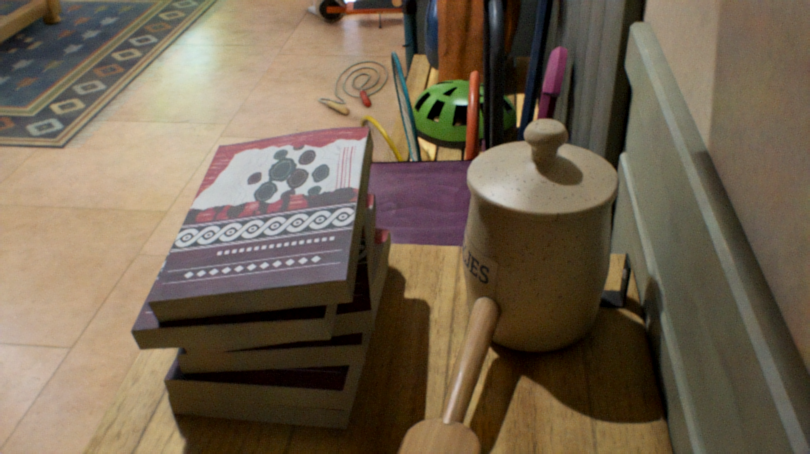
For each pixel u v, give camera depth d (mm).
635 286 675
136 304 1924
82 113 2880
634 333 622
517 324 586
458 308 654
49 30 3691
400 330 632
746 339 344
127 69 3242
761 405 322
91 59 3351
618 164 800
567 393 569
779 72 363
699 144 485
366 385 581
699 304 481
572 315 581
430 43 1850
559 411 554
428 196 1087
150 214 2279
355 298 527
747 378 341
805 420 294
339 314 516
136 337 502
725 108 445
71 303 1933
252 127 2757
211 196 581
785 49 356
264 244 516
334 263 485
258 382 529
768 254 366
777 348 328
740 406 348
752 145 396
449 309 653
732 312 366
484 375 587
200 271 505
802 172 330
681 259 531
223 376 536
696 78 512
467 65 1825
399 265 708
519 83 1942
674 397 507
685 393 491
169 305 490
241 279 489
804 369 317
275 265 495
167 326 496
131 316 1885
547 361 598
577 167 562
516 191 543
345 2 3636
